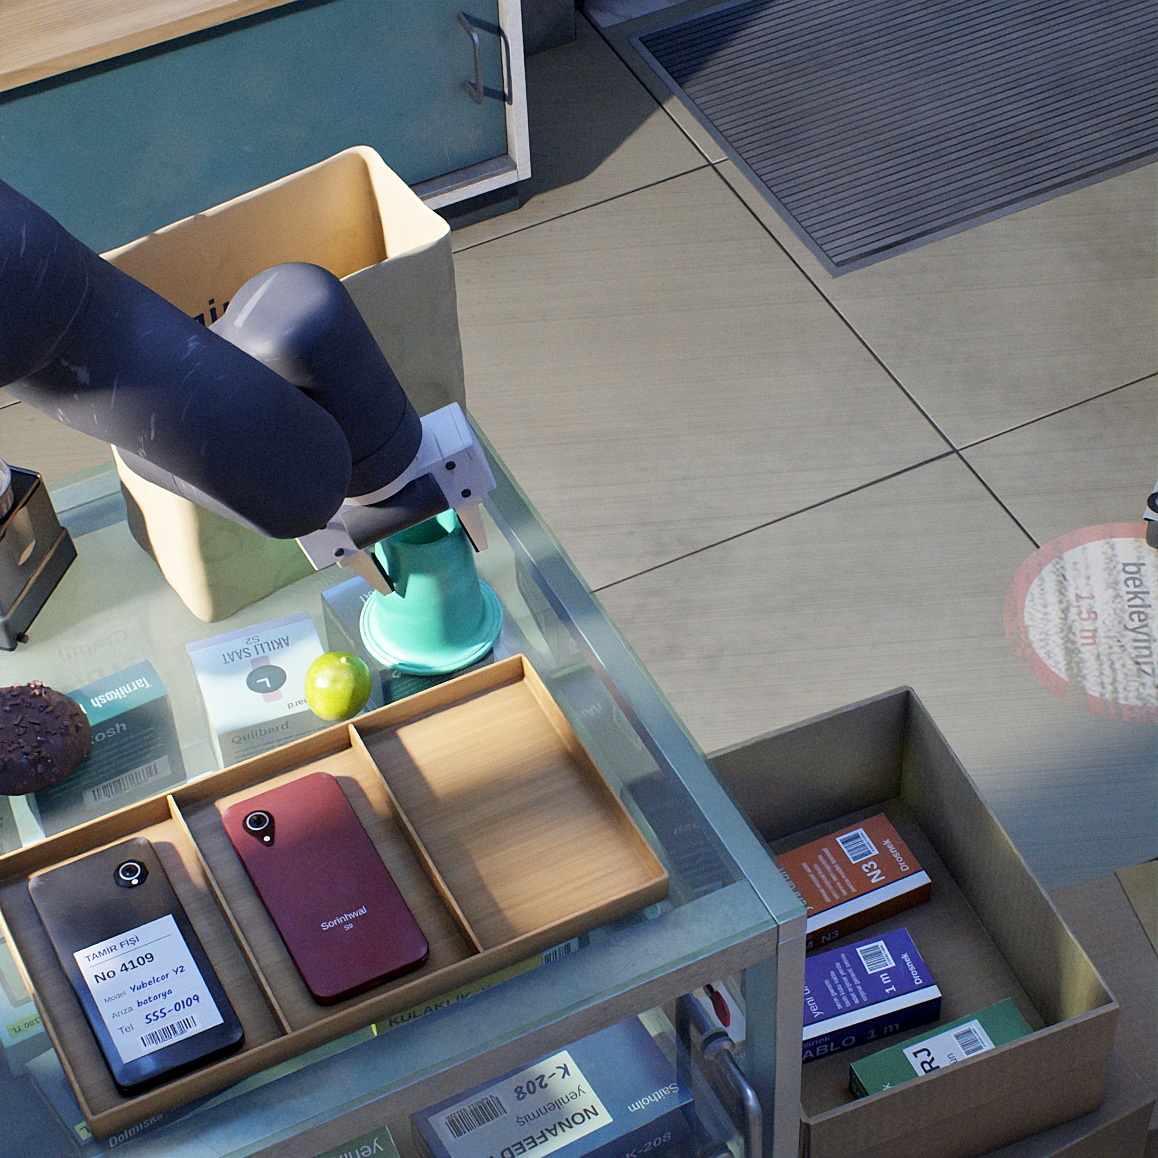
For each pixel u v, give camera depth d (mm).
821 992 2369
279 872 1689
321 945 1651
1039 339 3418
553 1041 1650
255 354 1573
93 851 1716
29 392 1441
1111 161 3643
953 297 3475
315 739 1751
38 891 1684
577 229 3585
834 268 3516
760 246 3552
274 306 1581
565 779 1744
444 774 1749
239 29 3215
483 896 1684
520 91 3433
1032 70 3781
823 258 3530
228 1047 1606
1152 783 2944
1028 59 3798
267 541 1828
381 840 1715
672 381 3386
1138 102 3728
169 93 3228
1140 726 2997
